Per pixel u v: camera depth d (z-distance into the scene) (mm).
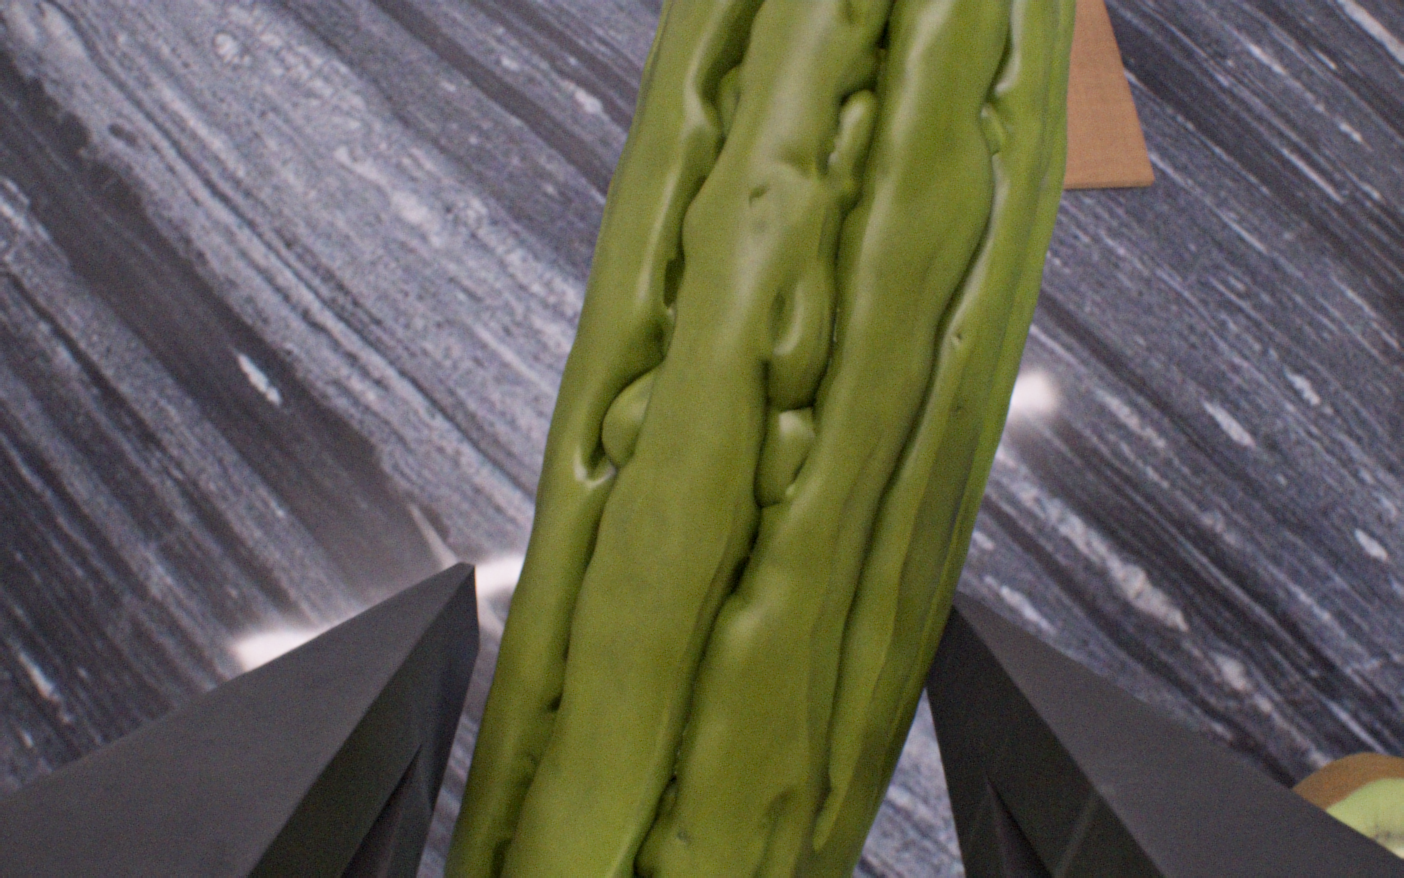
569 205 342
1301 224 354
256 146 344
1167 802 72
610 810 88
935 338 89
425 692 93
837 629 88
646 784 87
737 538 86
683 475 85
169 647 304
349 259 335
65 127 344
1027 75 90
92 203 337
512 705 93
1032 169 91
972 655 99
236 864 59
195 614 307
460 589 101
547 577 92
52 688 299
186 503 315
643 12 361
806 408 87
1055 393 334
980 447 96
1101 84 357
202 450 319
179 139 344
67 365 323
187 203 338
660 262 89
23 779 291
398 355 328
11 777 291
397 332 330
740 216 85
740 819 87
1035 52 90
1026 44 90
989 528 323
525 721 93
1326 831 67
